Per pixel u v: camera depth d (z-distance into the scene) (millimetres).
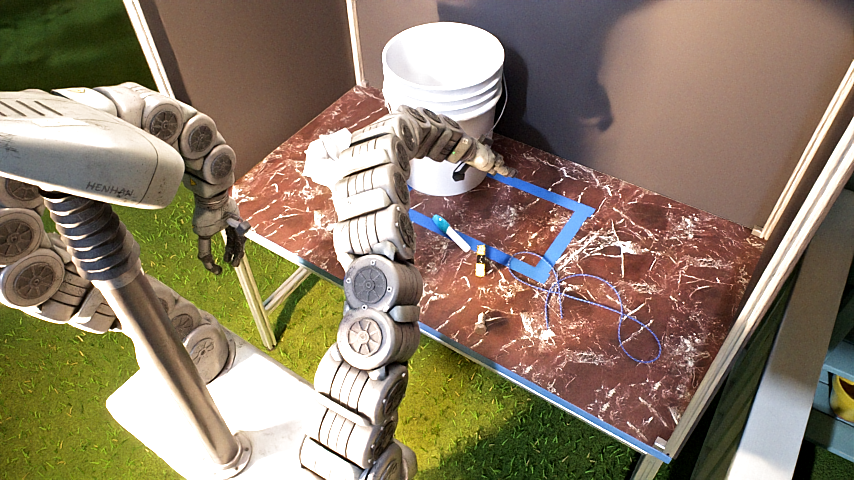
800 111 1408
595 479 1971
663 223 1690
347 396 945
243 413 1208
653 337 1455
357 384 939
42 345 2374
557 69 1693
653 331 1465
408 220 1003
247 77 1732
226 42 1624
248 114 1792
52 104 637
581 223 1699
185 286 2539
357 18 1994
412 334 983
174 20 1471
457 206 1759
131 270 754
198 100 1623
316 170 1870
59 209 661
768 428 1162
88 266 718
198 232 1159
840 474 1960
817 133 1397
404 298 955
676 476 1970
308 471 1054
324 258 1648
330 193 1811
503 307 1525
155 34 1445
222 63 1640
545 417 2106
